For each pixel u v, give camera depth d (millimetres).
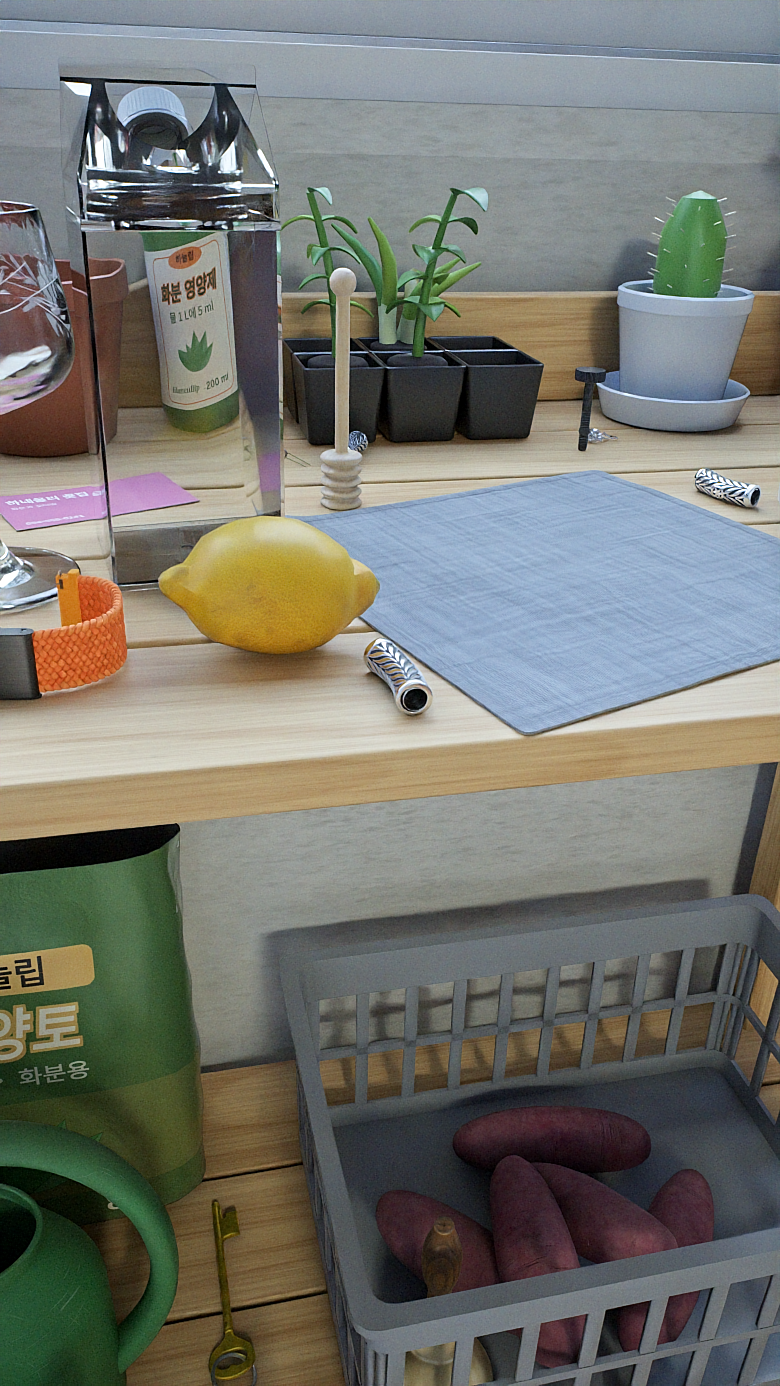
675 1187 839
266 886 946
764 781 1017
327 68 685
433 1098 949
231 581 363
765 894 1006
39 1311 646
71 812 323
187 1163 861
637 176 742
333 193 705
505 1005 921
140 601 434
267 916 961
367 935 996
